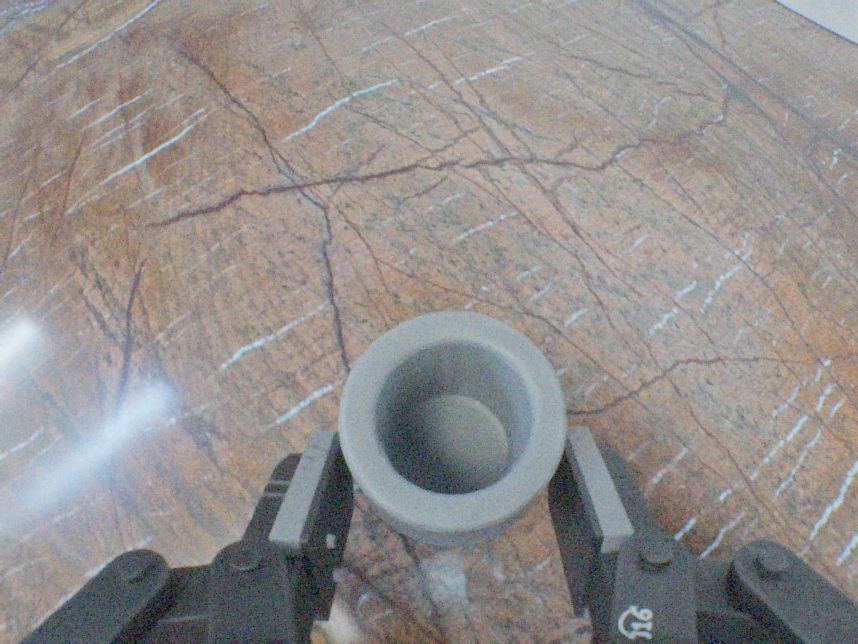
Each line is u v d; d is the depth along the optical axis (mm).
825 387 134
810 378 136
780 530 117
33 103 203
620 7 217
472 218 161
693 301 148
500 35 203
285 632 56
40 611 111
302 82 191
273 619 58
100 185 174
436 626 113
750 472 125
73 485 126
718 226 159
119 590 59
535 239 157
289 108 185
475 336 94
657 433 131
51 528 120
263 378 140
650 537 70
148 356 144
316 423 135
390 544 122
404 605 115
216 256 158
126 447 132
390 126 179
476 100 184
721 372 138
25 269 159
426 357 99
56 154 185
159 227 164
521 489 82
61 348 145
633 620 56
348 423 87
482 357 98
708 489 124
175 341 146
